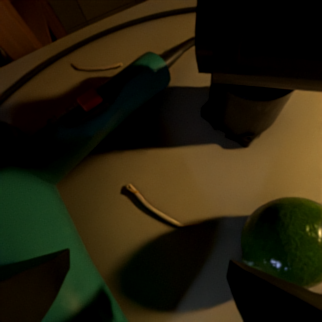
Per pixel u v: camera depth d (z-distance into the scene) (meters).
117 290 0.154
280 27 0.070
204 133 0.191
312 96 0.192
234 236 0.158
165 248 0.161
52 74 0.244
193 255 0.157
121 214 0.174
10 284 0.054
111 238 0.168
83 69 0.236
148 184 0.181
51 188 0.146
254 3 0.068
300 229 0.106
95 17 0.747
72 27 0.742
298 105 0.190
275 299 0.064
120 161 0.192
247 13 0.065
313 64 0.077
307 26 0.068
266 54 0.078
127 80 0.170
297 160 0.172
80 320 0.103
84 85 0.230
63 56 0.250
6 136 0.142
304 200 0.121
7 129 0.149
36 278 0.065
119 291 0.154
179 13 0.251
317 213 0.111
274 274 0.108
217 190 0.172
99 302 0.115
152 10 0.263
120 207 0.176
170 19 0.253
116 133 0.203
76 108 0.154
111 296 0.129
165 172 0.183
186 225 0.163
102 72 0.234
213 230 0.161
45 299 0.071
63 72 0.242
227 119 0.162
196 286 0.149
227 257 0.153
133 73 0.173
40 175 0.141
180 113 0.202
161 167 0.185
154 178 0.182
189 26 0.244
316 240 0.102
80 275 0.118
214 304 0.143
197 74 0.216
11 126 0.155
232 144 0.184
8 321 0.054
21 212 0.117
